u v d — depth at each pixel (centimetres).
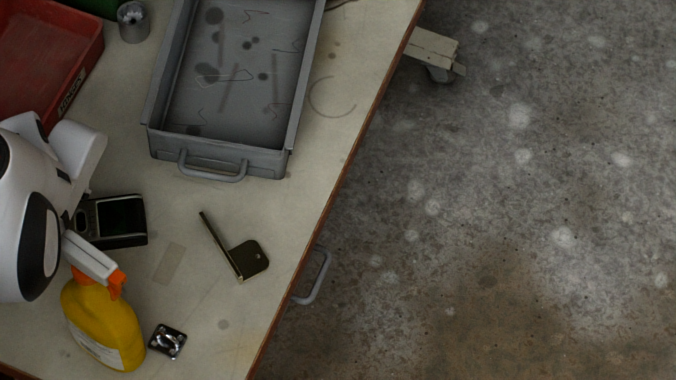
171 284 171.7
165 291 171.2
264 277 172.6
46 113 175.8
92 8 188.6
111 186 177.9
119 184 178.1
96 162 160.6
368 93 186.0
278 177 178.1
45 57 186.5
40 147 148.6
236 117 183.1
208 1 191.9
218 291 171.5
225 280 172.2
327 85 186.3
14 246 135.5
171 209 176.6
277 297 171.4
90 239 171.2
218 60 187.3
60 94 177.2
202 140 173.0
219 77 186.0
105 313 153.4
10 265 135.3
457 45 268.7
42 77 185.0
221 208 177.0
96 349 161.3
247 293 171.5
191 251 173.9
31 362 166.0
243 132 182.1
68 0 189.2
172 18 181.6
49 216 139.8
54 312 169.2
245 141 181.4
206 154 176.1
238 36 189.3
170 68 182.0
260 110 183.8
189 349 167.7
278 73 186.6
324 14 191.9
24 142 138.9
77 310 155.8
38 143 148.9
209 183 178.6
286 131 174.1
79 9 190.2
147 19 186.4
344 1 193.1
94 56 184.6
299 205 177.6
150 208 176.6
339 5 192.6
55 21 187.6
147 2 191.9
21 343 167.1
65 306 157.7
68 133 155.1
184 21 186.1
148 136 175.0
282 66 187.2
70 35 188.3
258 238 175.1
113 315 154.1
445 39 269.1
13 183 135.0
